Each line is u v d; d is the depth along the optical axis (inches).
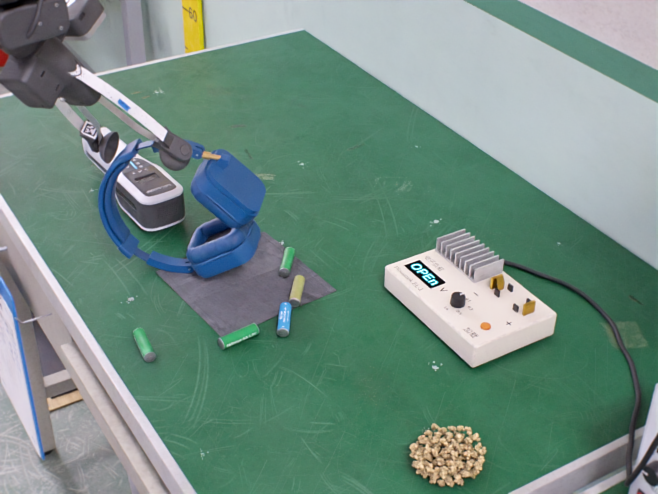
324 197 58.20
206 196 47.82
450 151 62.74
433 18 63.76
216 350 47.18
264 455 41.83
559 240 54.94
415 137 64.15
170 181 55.02
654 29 48.76
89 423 85.10
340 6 72.88
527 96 58.17
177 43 101.45
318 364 46.48
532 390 45.23
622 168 53.27
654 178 51.52
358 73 71.68
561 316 49.57
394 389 45.18
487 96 61.33
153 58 108.47
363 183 59.51
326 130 64.75
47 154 61.83
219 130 64.57
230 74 71.29
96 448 82.78
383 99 68.42
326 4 74.48
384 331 48.47
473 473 40.42
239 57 73.63
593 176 55.34
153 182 54.91
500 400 44.68
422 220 56.37
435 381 45.64
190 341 47.68
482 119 62.39
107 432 49.81
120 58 117.80
